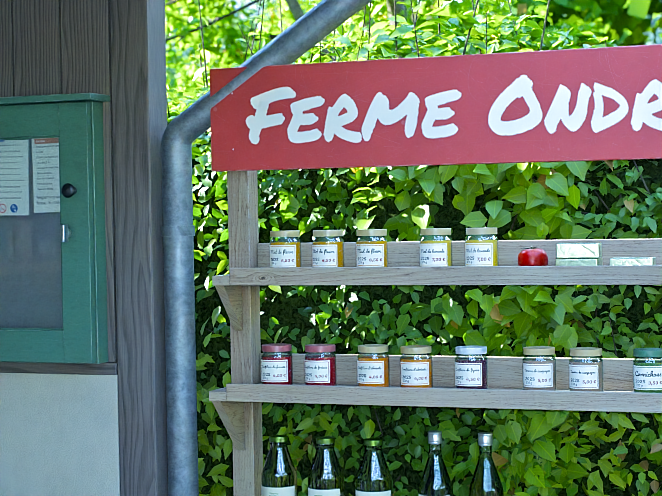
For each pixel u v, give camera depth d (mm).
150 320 3839
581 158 3479
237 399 3647
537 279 3423
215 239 4119
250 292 3790
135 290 3851
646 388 3382
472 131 3564
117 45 3851
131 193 3848
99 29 3868
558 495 3983
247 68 3752
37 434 3960
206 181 4110
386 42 4272
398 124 3625
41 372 3949
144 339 3846
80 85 3891
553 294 3987
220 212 4174
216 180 4268
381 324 3960
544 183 3860
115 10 3851
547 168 3841
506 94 3534
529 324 3878
